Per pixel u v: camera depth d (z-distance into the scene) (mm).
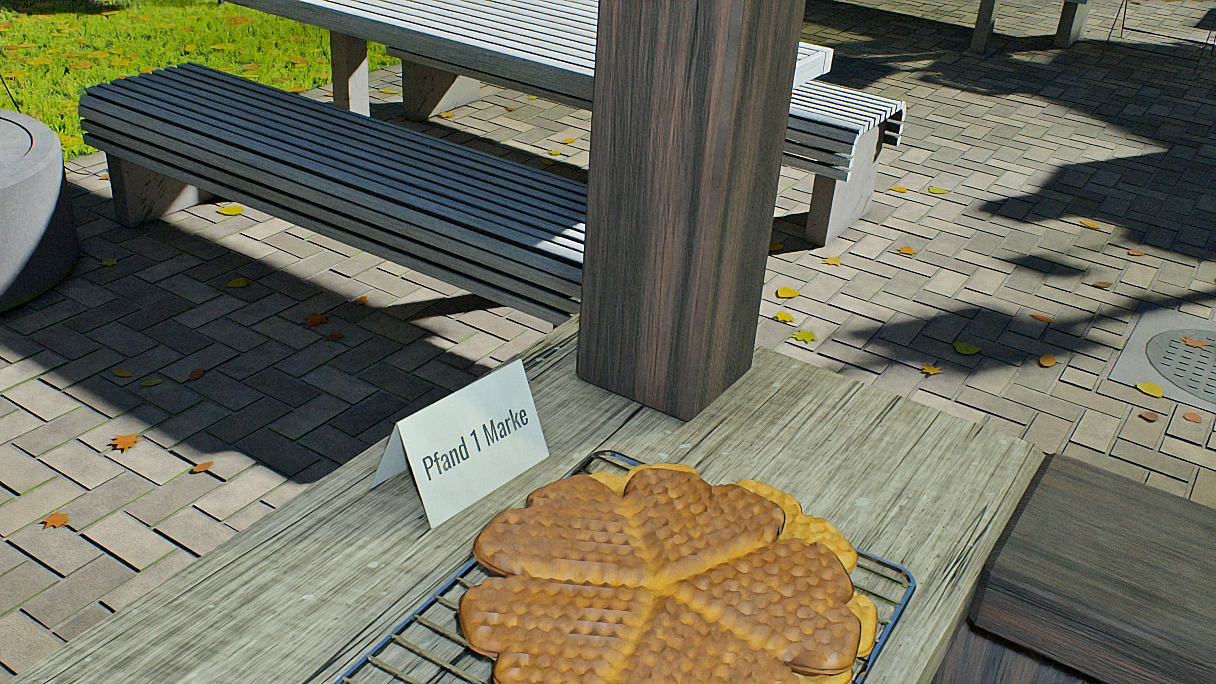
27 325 3174
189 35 5660
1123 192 4679
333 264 3633
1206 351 3508
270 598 531
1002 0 7767
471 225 2897
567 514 533
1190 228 4381
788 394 719
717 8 562
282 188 3194
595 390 708
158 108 3465
